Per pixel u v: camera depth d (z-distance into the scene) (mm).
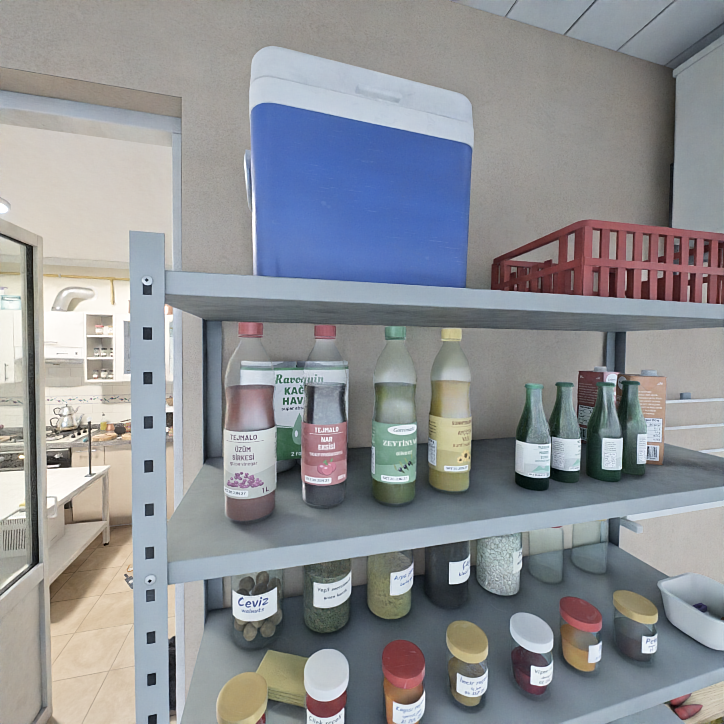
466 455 574
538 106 965
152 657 379
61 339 3346
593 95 1013
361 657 652
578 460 626
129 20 706
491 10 910
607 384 640
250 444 464
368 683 601
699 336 1155
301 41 795
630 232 620
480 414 947
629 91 1047
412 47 865
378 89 487
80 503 3214
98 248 3195
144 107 765
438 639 694
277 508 518
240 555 405
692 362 1150
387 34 847
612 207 1043
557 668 632
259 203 469
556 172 987
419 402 899
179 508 515
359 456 773
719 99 896
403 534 458
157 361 372
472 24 905
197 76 742
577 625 618
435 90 528
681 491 593
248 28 765
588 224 596
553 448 637
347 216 495
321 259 488
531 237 972
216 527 462
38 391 1541
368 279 509
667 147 1094
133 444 368
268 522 477
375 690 589
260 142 463
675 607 720
